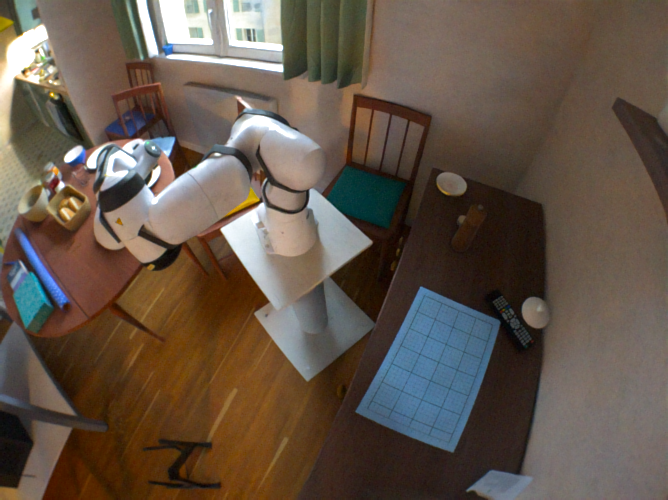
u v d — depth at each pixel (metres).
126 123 1.825
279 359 1.305
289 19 1.030
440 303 0.715
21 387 0.603
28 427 0.476
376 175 1.548
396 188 1.492
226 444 0.961
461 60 1.107
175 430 0.945
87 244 0.807
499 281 0.768
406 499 0.387
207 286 1.525
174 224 0.420
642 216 0.426
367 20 0.999
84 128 1.674
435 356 0.619
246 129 0.565
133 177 0.422
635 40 0.505
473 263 0.806
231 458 0.916
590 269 0.569
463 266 0.798
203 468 0.846
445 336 0.654
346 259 0.820
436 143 1.446
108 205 0.386
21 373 0.656
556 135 1.041
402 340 0.645
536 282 0.768
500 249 0.844
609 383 0.342
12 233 0.741
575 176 0.795
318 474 0.420
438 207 0.943
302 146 0.544
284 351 1.325
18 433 0.383
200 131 1.950
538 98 1.078
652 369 0.260
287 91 1.547
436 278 0.769
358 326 1.456
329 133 1.658
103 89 1.665
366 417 0.518
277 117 0.624
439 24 1.033
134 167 0.703
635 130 0.259
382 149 1.602
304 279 0.767
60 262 0.728
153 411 0.980
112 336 1.190
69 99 1.534
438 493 0.395
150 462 0.783
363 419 0.515
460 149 1.416
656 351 0.270
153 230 0.432
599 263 0.539
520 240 0.872
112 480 0.623
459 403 0.540
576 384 0.433
